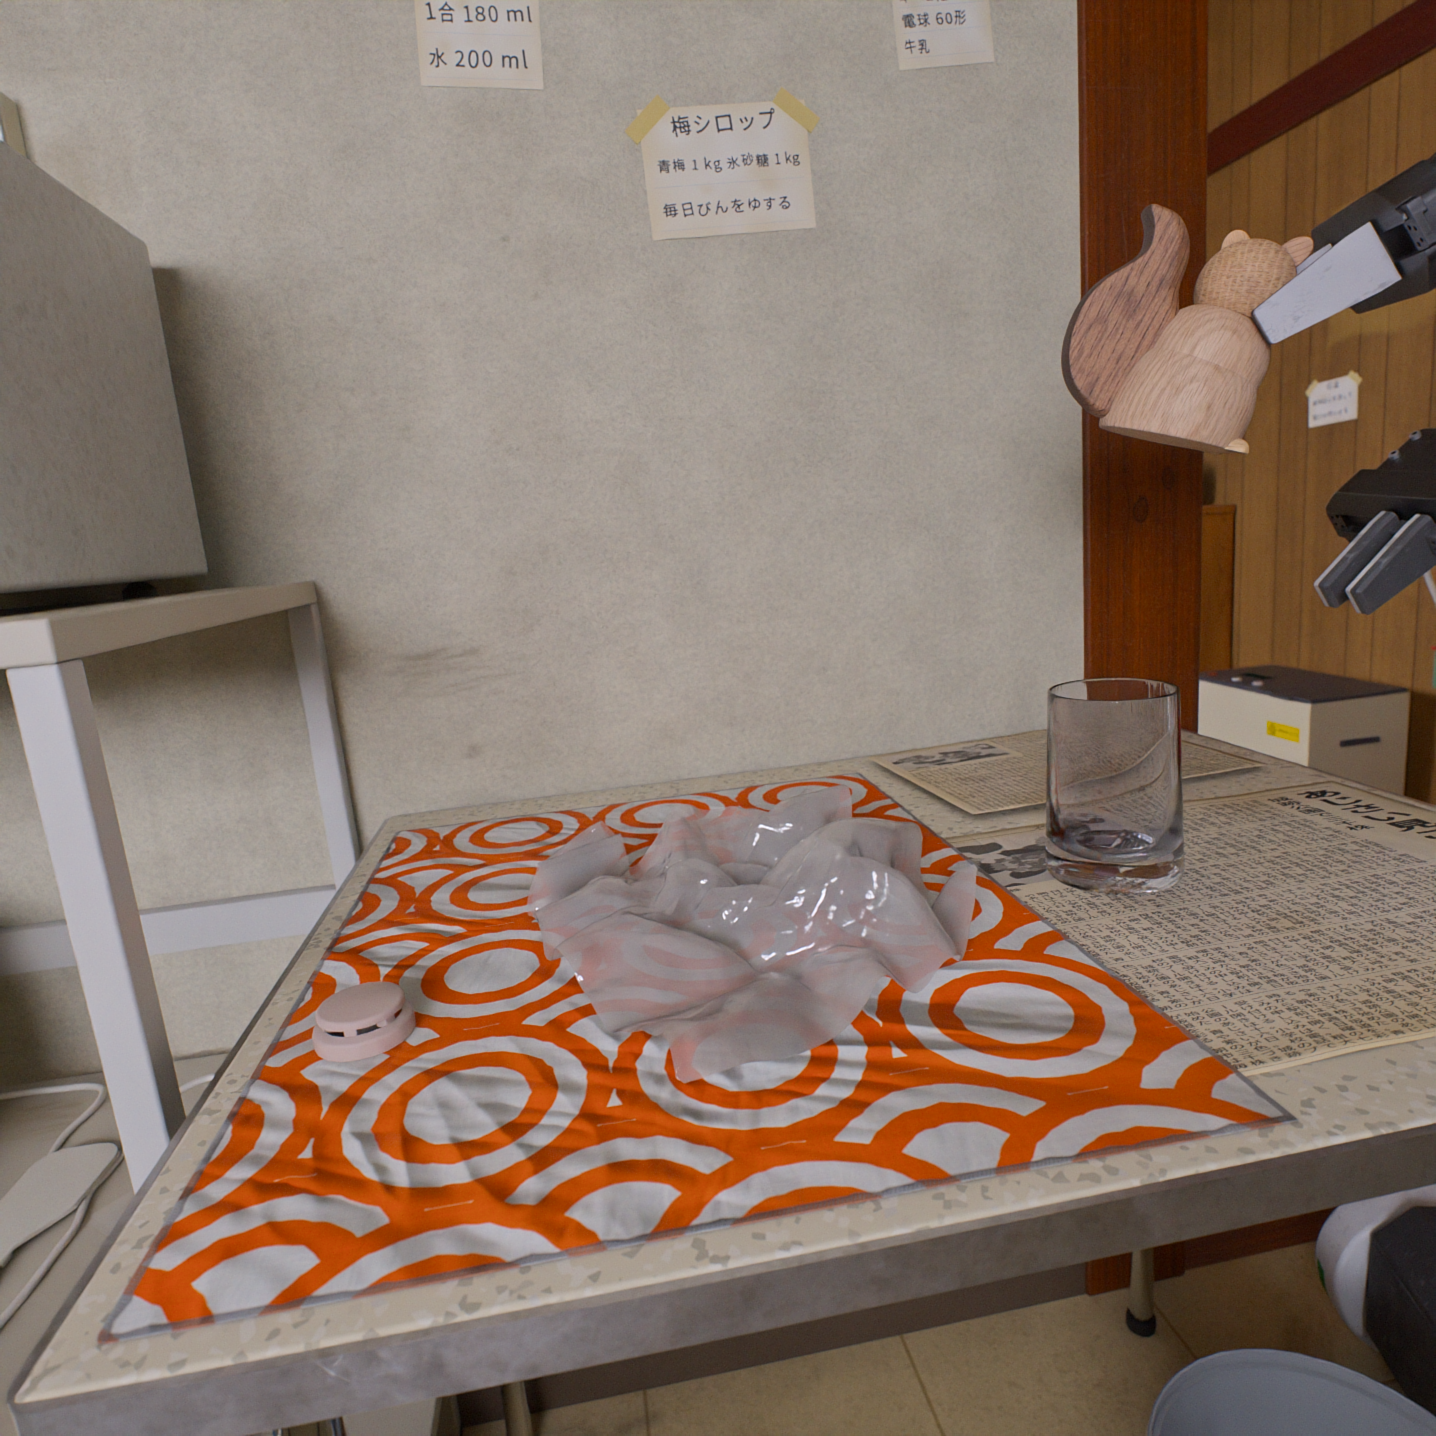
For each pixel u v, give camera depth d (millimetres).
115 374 616
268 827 827
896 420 848
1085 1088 357
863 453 849
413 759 836
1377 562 529
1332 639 2335
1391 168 2017
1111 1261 1059
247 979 849
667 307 798
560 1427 964
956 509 872
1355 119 2090
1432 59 1893
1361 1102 336
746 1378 1002
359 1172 346
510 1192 328
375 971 515
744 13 765
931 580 881
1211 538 2624
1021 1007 420
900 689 897
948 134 808
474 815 808
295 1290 291
